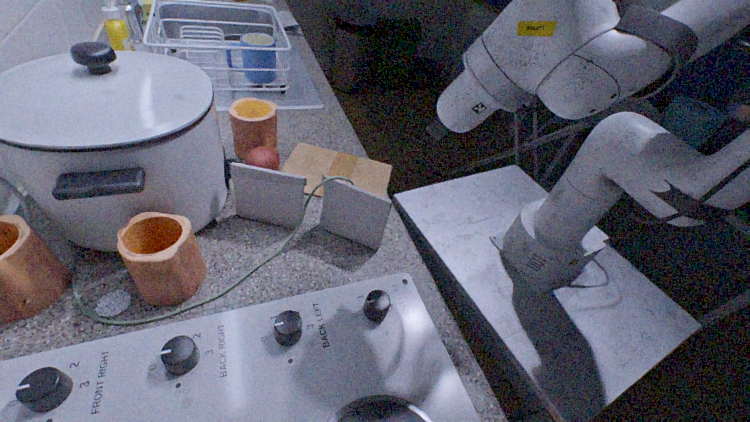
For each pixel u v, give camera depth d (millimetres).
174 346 372
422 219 636
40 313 405
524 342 489
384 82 3005
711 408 1414
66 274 431
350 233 548
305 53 1082
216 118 480
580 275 601
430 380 419
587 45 251
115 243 449
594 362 485
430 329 468
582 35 252
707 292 1895
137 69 427
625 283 605
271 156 604
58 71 395
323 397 386
